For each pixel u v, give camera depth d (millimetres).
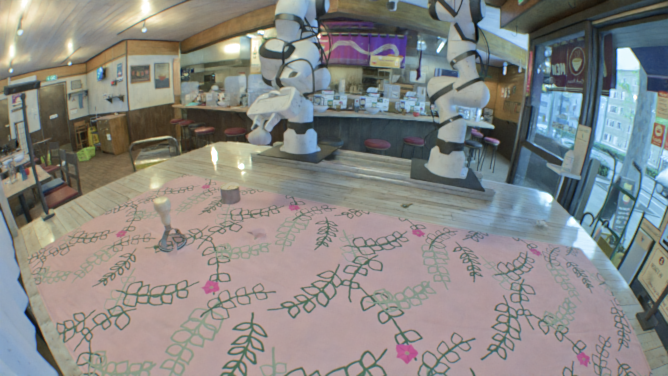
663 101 389
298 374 276
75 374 163
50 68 3198
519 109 4674
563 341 261
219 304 378
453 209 760
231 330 332
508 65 5208
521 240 581
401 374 276
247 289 420
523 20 1651
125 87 3941
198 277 430
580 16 911
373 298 418
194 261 472
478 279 452
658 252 290
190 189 803
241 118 3611
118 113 4263
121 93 4048
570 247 525
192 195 761
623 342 185
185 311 349
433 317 371
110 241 478
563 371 207
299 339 331
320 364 294
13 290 180
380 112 3278
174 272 431
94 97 4540
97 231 503
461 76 776
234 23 3625
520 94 4595
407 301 410
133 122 4307
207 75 6249
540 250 529
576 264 450
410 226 656
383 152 3537
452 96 823
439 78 852
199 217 638
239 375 263
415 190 894
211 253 504
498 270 473
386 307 398
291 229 620
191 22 3486
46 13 1058
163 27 3417
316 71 963
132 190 763
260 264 489
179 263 458
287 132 1101
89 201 648
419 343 324
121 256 439
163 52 4552
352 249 553
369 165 1143
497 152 5924
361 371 284
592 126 1108
